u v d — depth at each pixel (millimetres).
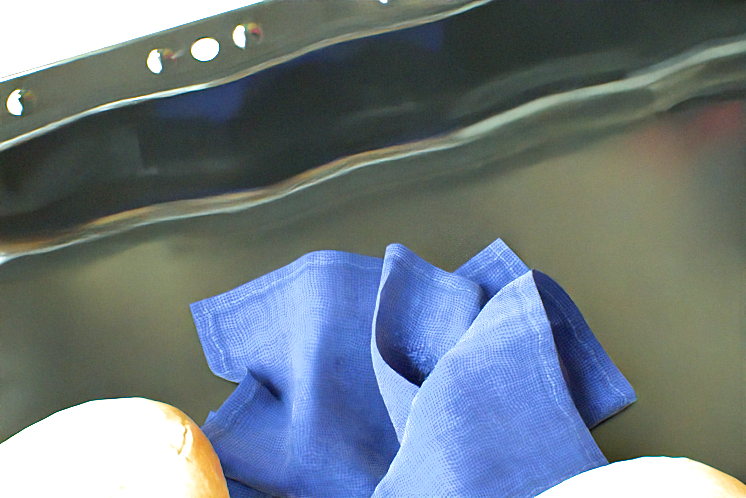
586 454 486
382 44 487
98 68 479
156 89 476
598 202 539
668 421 510
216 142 509
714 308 523
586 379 511
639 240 533
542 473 479
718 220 534
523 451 481
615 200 539
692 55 550
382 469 498
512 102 545
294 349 509
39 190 503
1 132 473
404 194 544
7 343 518
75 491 431
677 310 523
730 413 510
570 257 532
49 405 513
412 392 490
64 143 484
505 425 483
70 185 508
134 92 476
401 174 546
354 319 507
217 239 540
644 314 523
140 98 476
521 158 546
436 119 539
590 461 485
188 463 439
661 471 432
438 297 517
